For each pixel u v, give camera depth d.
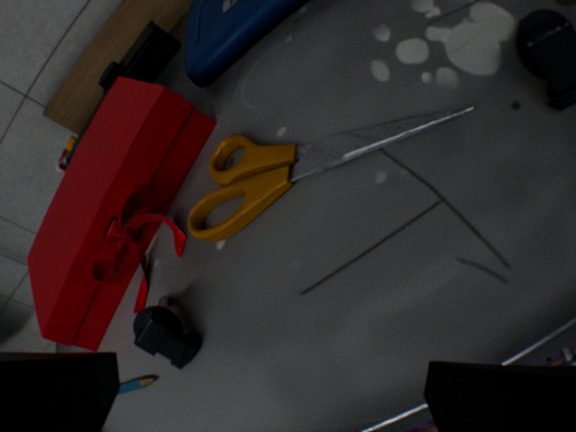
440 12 0.233
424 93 0.220
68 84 0.583
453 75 0.210
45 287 0.349
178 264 0.315
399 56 0.242
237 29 0.351
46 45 0.546
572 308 0.132
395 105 0.231
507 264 0.158
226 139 0.312
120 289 0.352
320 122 0.268
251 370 0.228
